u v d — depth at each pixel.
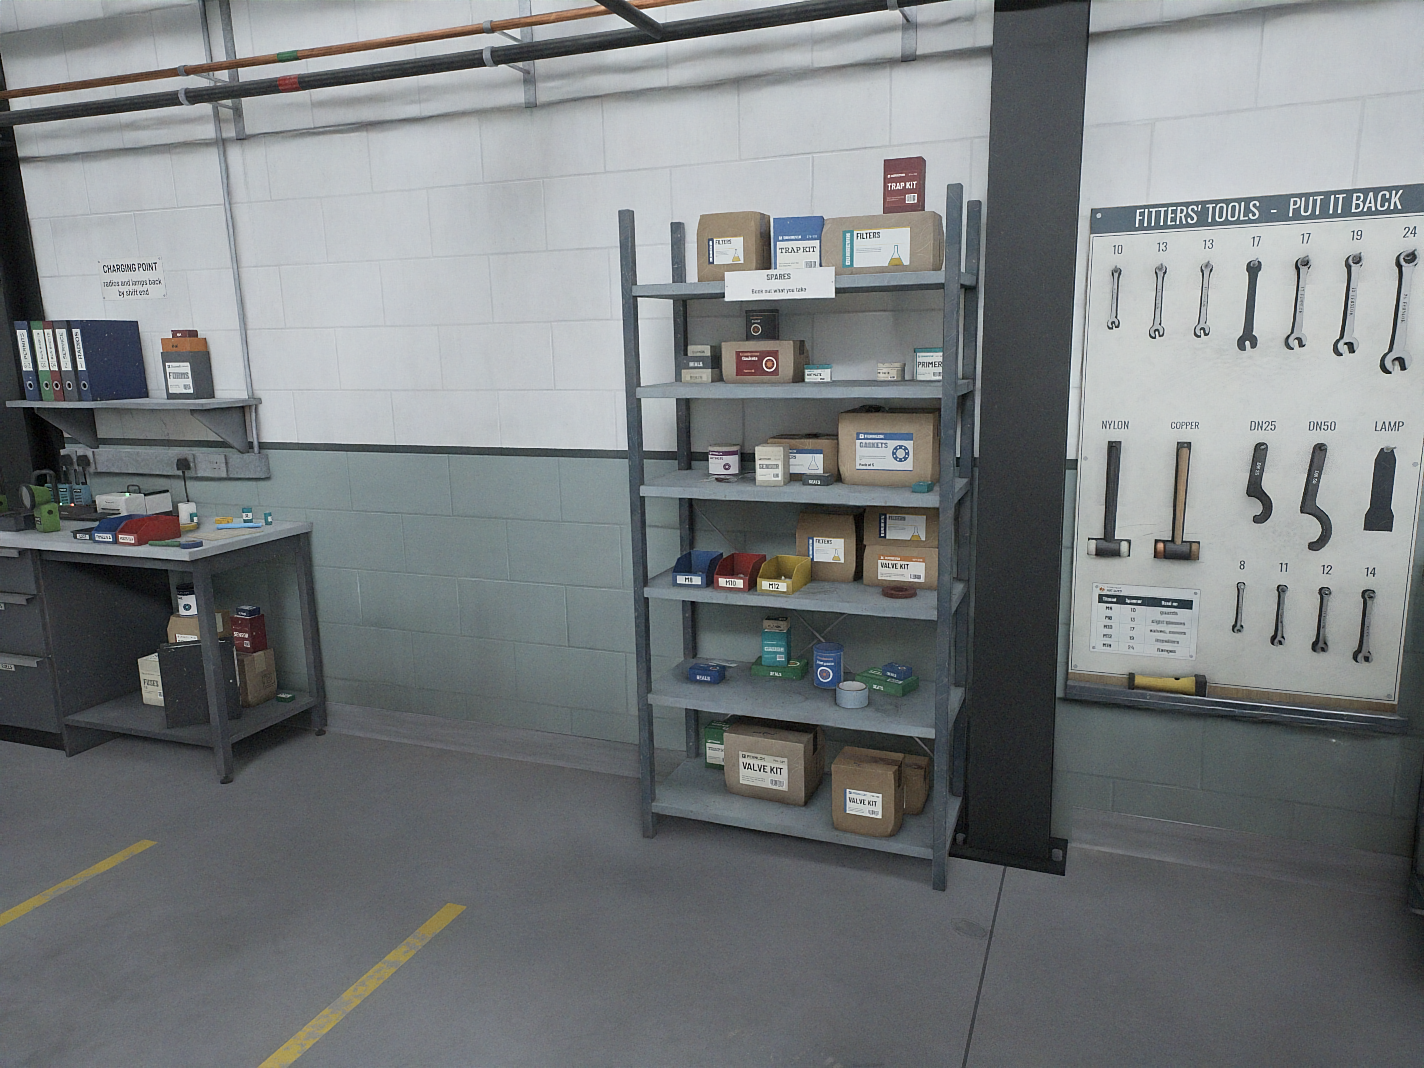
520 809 3.325
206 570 3.452
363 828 3.227
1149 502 2.749
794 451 2.899
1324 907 2.688
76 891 2.913
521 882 2.880
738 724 3.157
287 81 3.263
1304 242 2.510
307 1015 2.344
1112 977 2.410
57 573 3.779
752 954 2.521
